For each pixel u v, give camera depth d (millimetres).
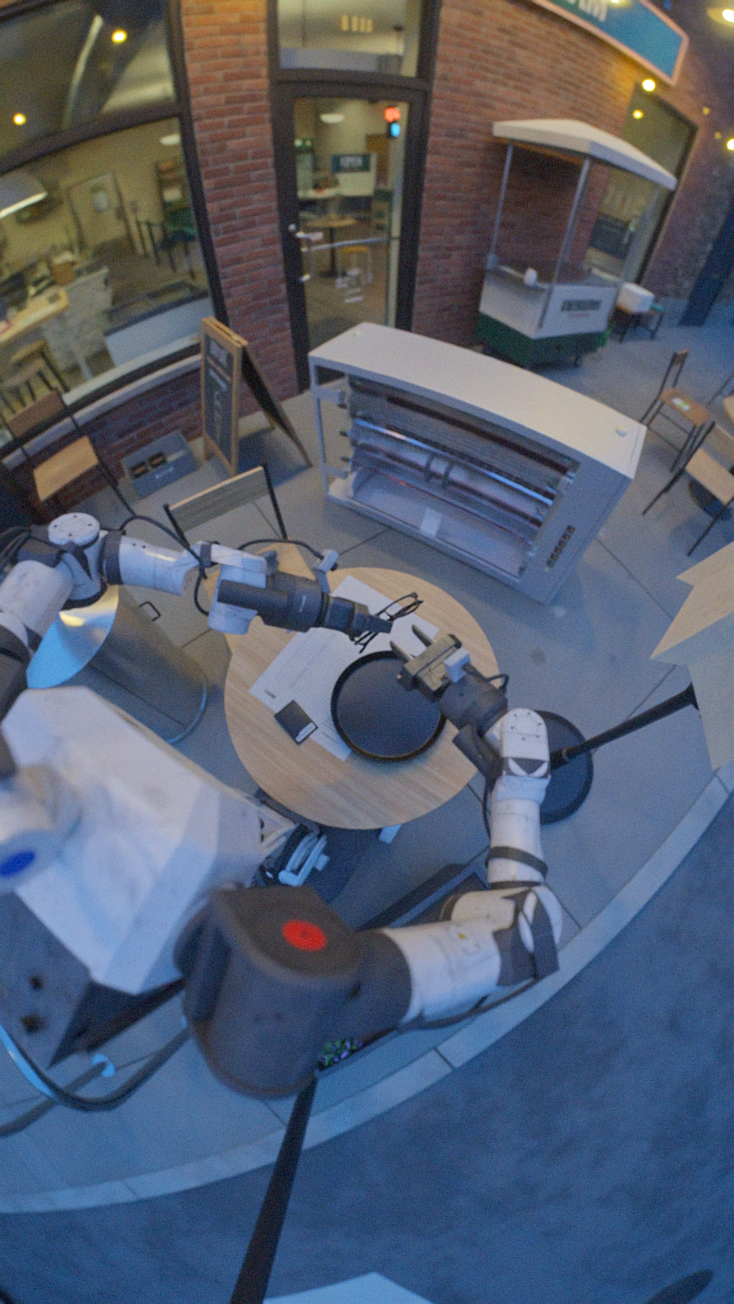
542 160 1582
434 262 2172
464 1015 296
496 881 454
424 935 320
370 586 1120
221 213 1263
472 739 573
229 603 531
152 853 242
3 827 147
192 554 517
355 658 1033
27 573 397
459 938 332
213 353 1644
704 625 535
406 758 920
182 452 2354
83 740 277
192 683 1576
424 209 1750
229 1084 191
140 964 218
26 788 180
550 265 2308
